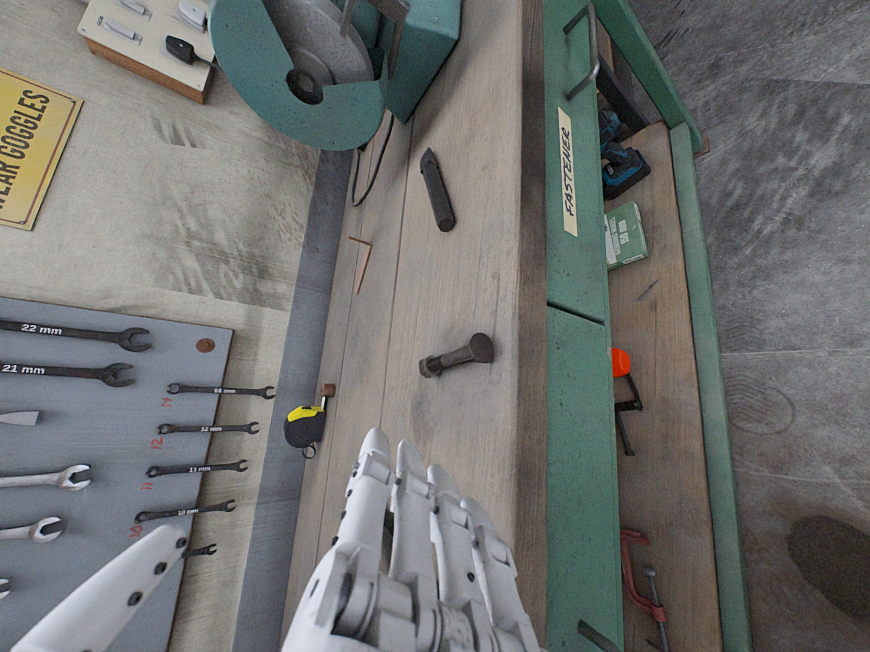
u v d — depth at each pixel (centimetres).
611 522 27.4
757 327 66.7
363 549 7.7
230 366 64.2
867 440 52.0
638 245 72.7
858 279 55.8
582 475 25.6
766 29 73.7
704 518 56.4
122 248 56.3
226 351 62.5
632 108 85.2
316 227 79.2
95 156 55.6
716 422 58.8
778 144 68.6
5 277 47.5
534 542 18.0
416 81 40.4
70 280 51.8
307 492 61.8
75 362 49.7
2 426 44.3
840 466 54.0
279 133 76.5
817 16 66.0
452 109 33.7
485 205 24.9
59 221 51.8
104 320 52.4
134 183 58.5
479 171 26.6
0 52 49.8
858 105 59.0
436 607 7.5
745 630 50.5
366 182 64.6
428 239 33.1
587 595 23.9
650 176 76.2
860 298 55.2
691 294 66.0
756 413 64.5
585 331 29.0
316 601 6.1
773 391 62.9
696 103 84.8
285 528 66.2
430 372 25.4
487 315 22.2
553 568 21.8
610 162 78.3
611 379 31.3
